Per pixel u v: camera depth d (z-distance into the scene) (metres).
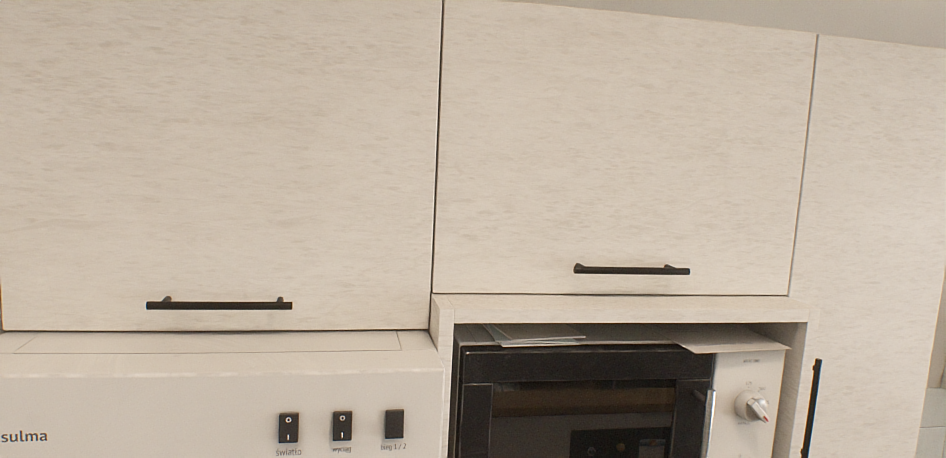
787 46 0.904
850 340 0.999
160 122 0.766
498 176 0.853
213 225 0.794
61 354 0.708
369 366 0.725
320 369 0.709
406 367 0.727
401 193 0.832
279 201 0.805
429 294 0.859
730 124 0.905
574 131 0.864
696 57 0.881
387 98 0.811
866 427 1.031
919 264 1.003
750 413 0.887
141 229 0.779
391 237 0.838
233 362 0.717
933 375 1.455
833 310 0.984
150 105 0.761
